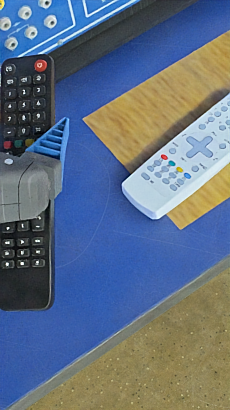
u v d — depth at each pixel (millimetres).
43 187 510
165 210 671
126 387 1356
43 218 565
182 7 806
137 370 1372
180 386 1344
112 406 1340
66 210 703
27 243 564
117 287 650
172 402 1330
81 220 694
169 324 1415
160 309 645
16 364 622
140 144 735
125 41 789
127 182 684
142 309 635
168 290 642
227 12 824
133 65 797
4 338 636
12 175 496
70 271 665
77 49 787
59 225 694
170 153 697
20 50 739
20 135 585
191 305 1431
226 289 1440
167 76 781
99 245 676
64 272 665
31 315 645
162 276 650
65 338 629
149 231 678
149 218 686
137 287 648
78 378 1377
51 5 720
